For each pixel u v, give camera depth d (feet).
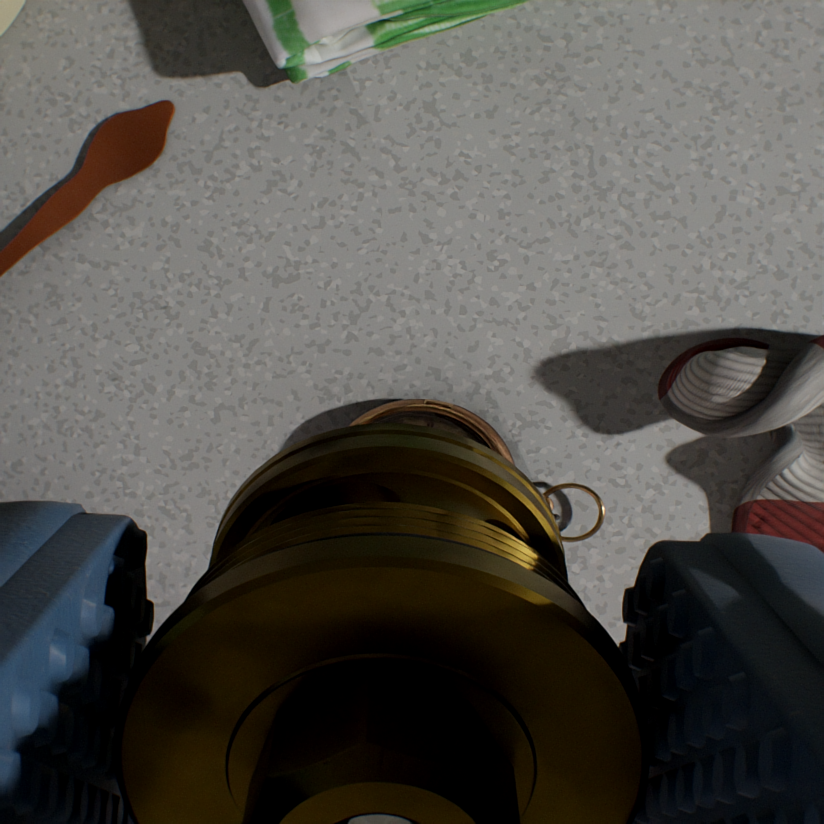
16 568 0.282
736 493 1.315
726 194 1.313
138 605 0.341
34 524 0.313
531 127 1.340
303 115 1.372
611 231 1.330
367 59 1.362
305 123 1.372
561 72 1.335
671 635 0.313
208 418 1.390
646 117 1.323
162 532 1.398
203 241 1.389
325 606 0.294
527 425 1.343
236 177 1.383
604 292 1.331
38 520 0.316
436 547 0.300
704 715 0.265
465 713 0.293
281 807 0.271
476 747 0.283
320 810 0.270
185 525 1.394
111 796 0.311
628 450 1.329
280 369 1.378
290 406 1.377
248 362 1.383
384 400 1.363
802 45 1.300
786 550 0.323
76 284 1.409
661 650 0.323
